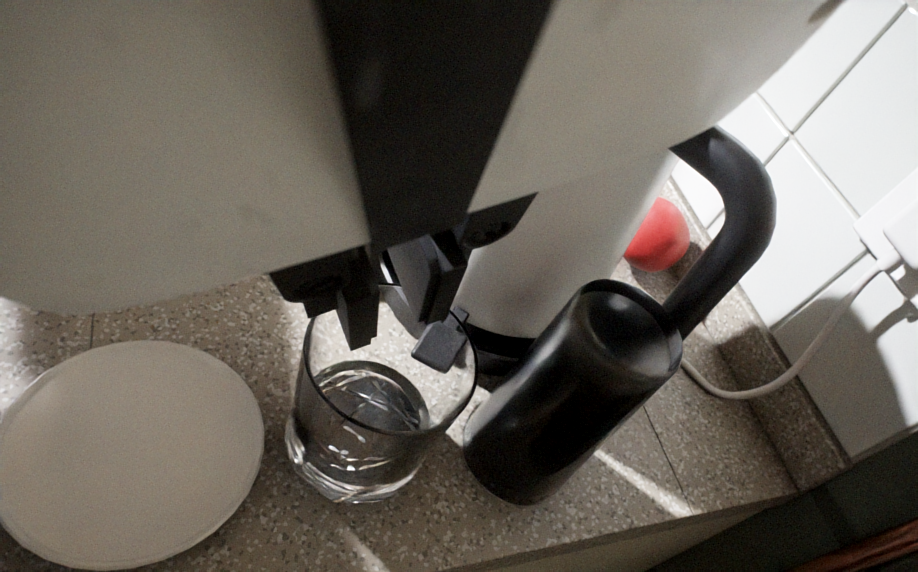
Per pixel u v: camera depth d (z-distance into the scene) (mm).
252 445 328
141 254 58
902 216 360
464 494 366
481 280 380
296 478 339
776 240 475
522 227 349
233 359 370
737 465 450
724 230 308
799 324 458
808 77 449
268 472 336
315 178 55
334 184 57
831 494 451
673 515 406
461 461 379
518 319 397
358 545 329
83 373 322
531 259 362
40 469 290
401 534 340
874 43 410
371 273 118
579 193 330
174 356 344
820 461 438
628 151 85
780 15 62
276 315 398
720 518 453
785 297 469
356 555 325
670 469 428
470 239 120
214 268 68
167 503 300
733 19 57
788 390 460
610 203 338
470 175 63
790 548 482
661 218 499
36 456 293
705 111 81
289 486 336
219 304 389
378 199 59
